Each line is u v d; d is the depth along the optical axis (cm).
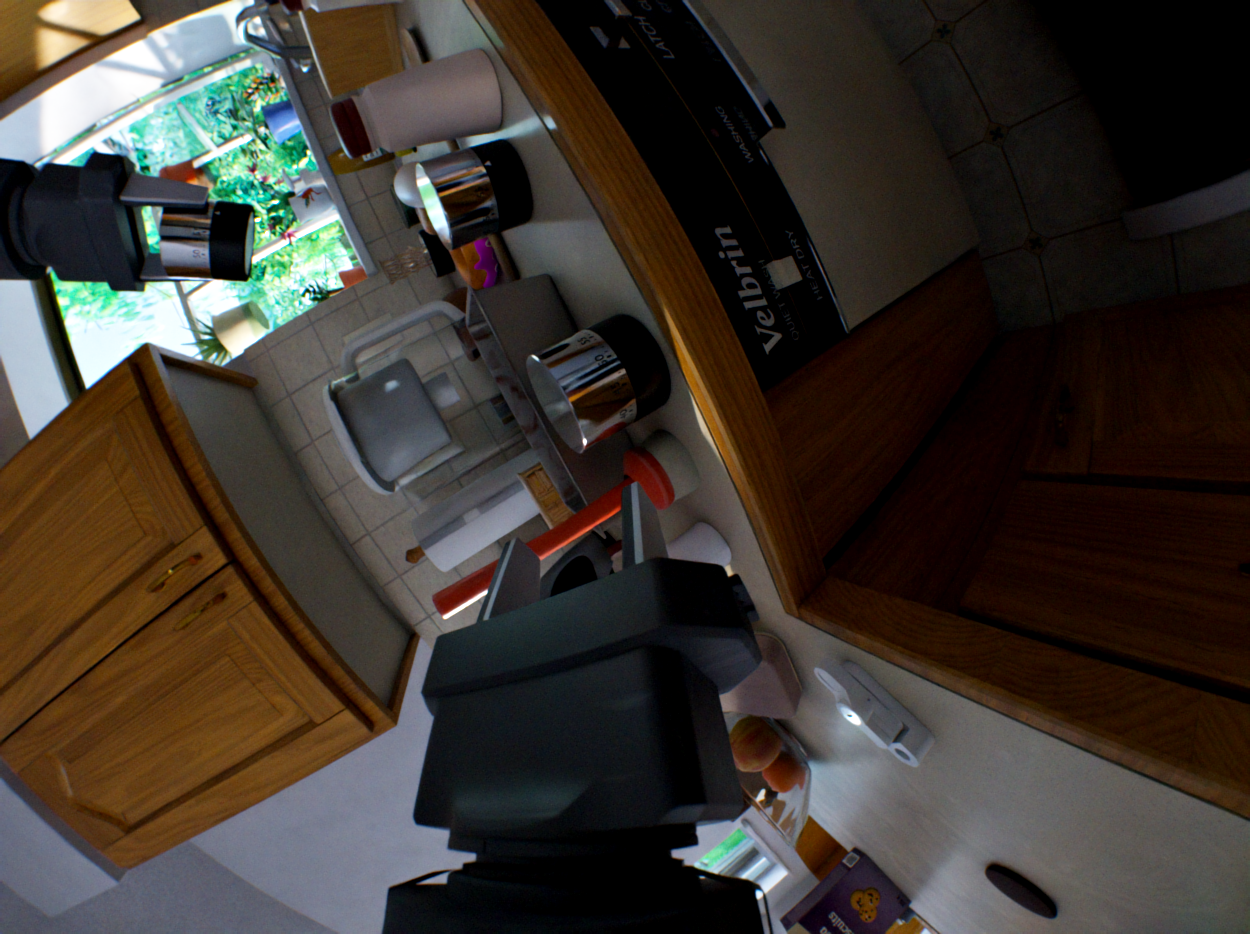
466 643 10.8
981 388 40.6
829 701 25.9
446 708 9.4
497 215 22.4
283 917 48.6
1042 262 43.5
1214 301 16.9
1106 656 9.7
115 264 13.6
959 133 42.7
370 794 65.1
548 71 14.9
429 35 19.0
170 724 27.7
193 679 29.8
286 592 38.0
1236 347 12.1
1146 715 5.8
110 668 24.2
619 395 20.3
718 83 20.5
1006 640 12.4
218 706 31.1
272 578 36.7
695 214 20.8
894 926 99.0
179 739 28.0
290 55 36.9
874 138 30.4
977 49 30.6
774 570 23.4
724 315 19.8
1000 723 10.9
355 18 19.0
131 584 26.5
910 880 29.4
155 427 28.1
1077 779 7.5
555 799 6.0
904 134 33.9
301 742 35.4
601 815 5.5
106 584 25.2
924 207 34.6
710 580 9.6
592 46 17.3
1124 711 6.5
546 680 8.7
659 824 5.1
